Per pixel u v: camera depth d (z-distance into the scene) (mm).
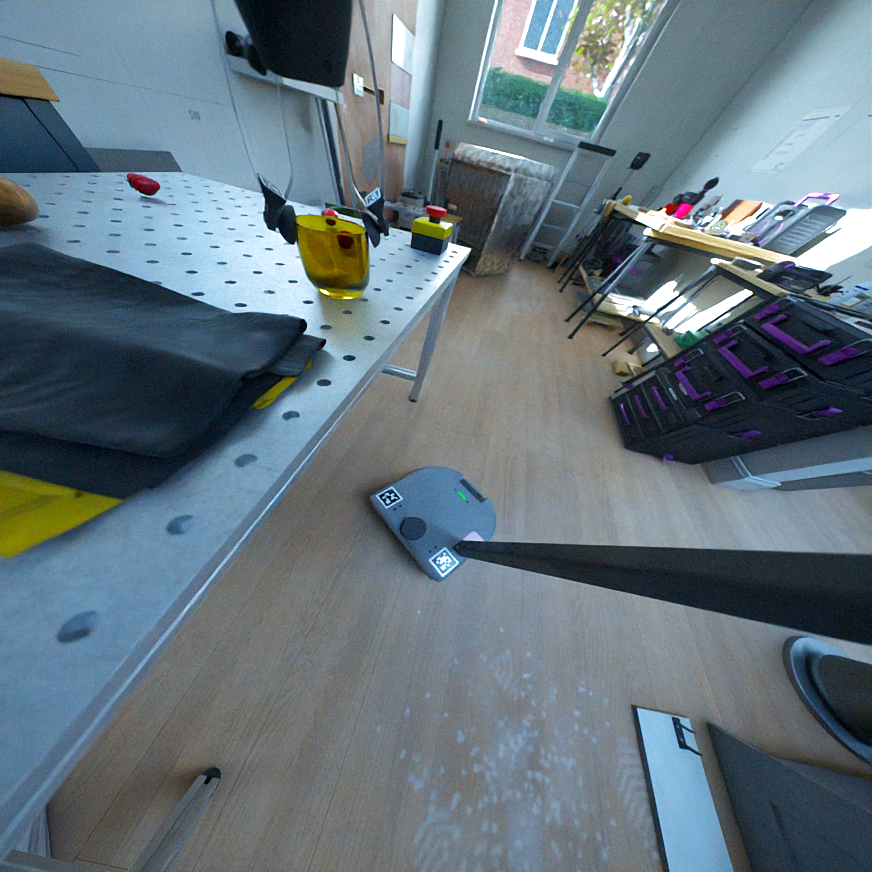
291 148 1372
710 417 921
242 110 1089
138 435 132
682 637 737
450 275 457
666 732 588
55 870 302
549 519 912
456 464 999
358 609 647
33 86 419
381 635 622
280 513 765
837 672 682
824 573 121
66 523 114
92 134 757
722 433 976
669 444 1113
